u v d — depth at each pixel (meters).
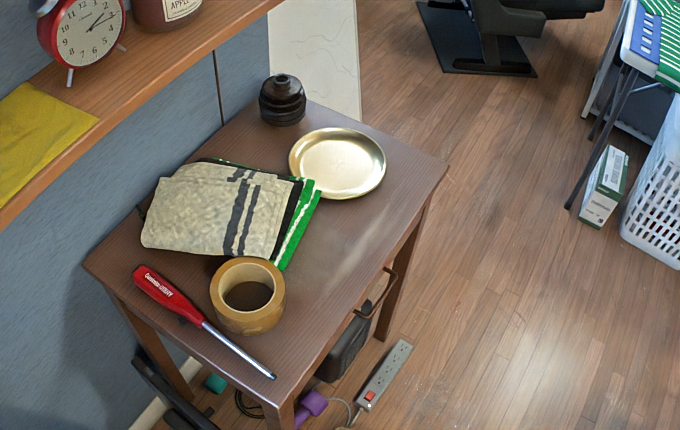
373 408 1.367
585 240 1.726
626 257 1.684
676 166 1.367
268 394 0.671
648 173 1.561
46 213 0.686
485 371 1.434
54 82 0.531
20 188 0.435
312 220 0.847
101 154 0.740
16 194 0.431
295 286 0.773
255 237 0.754
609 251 1.699
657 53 1.209
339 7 1.442
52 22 0.449
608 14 2.813
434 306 1.563
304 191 0.854
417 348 1.478
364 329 1.315
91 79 0.532
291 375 0.689
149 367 1.014
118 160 0.781
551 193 1.854
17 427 0.797
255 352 0.708
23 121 0.488
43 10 0.432
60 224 0.723
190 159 0.921
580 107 2.182
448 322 1.531
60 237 0.734
